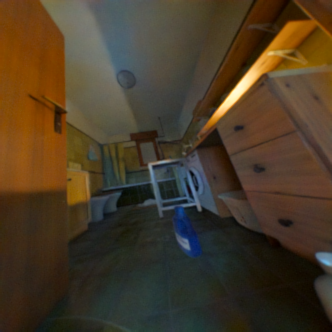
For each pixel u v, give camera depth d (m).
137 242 0.742
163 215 1.243
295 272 0.378
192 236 0.545
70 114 1.934
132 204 2.261
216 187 0.996
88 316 0.343
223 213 0.938
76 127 2.013
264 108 0.385
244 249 0.524
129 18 1.123
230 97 0.991
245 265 0.436
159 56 1.505
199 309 0.316
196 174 1.150
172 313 0.316
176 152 3.321
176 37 1.332
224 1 1.027
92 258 0.642
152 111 2.635
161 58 1.533
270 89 0.357
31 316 0.318
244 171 0.540
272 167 0.406
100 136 2.927
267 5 0.636
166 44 1.385
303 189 0.332
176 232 0.620
